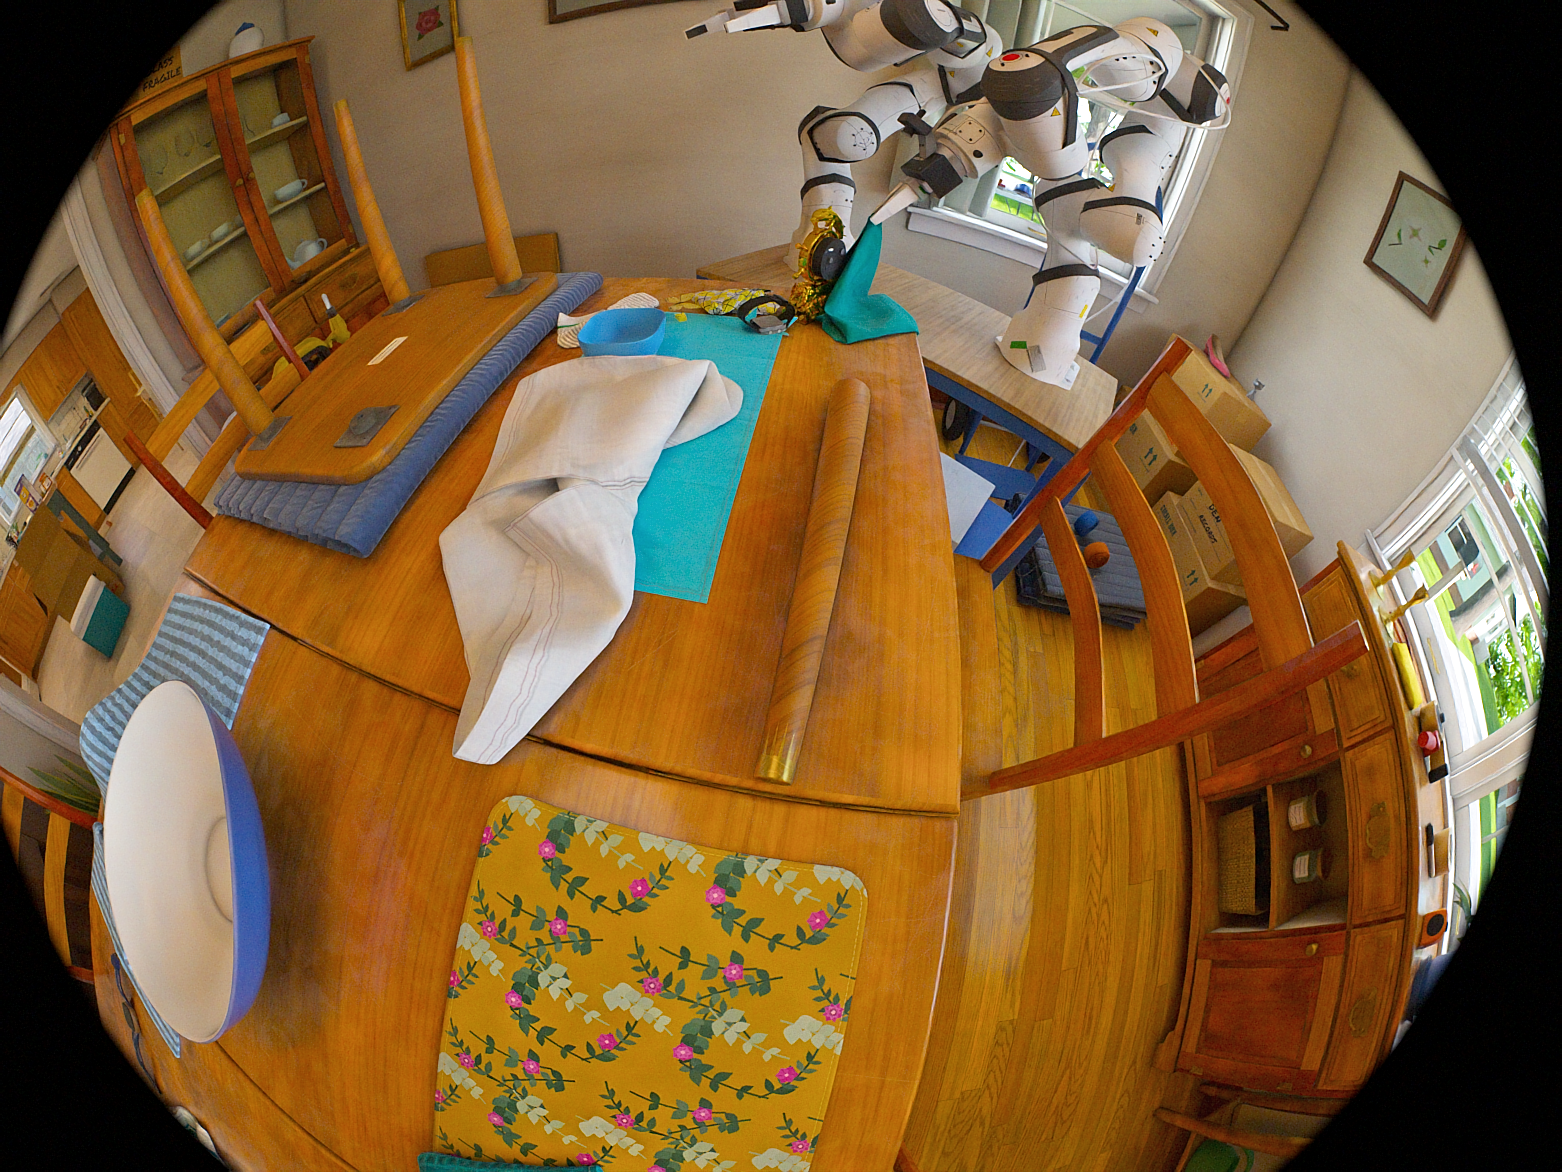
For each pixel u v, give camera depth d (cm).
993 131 32.7
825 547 31.6
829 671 29.9
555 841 22.6
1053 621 119.7
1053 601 113.4
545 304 53.1
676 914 21.0
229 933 11.3
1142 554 38.8
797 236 83.1
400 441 35.0
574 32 63.4
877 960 20.0
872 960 20.0
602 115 91.8
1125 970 62.8
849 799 25.4
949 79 46.6
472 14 47.6
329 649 27.8
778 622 31.8
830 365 50.8
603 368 46.2
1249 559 24.2
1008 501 140.8
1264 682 19.6
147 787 12.0
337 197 89.4
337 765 23.0
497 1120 11.1
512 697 24.0
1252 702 20.4
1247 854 56.7
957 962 71.0
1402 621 33.2
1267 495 72.9
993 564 70.8
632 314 49.4
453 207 117.2
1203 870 66.4
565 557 30.8
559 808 23.8
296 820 19.9
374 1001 14.2
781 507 37.6
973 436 164.8
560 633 28.4
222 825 16.7
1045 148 28.7
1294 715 53.3
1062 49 17.6
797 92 83.1
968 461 155.0
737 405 43.7
